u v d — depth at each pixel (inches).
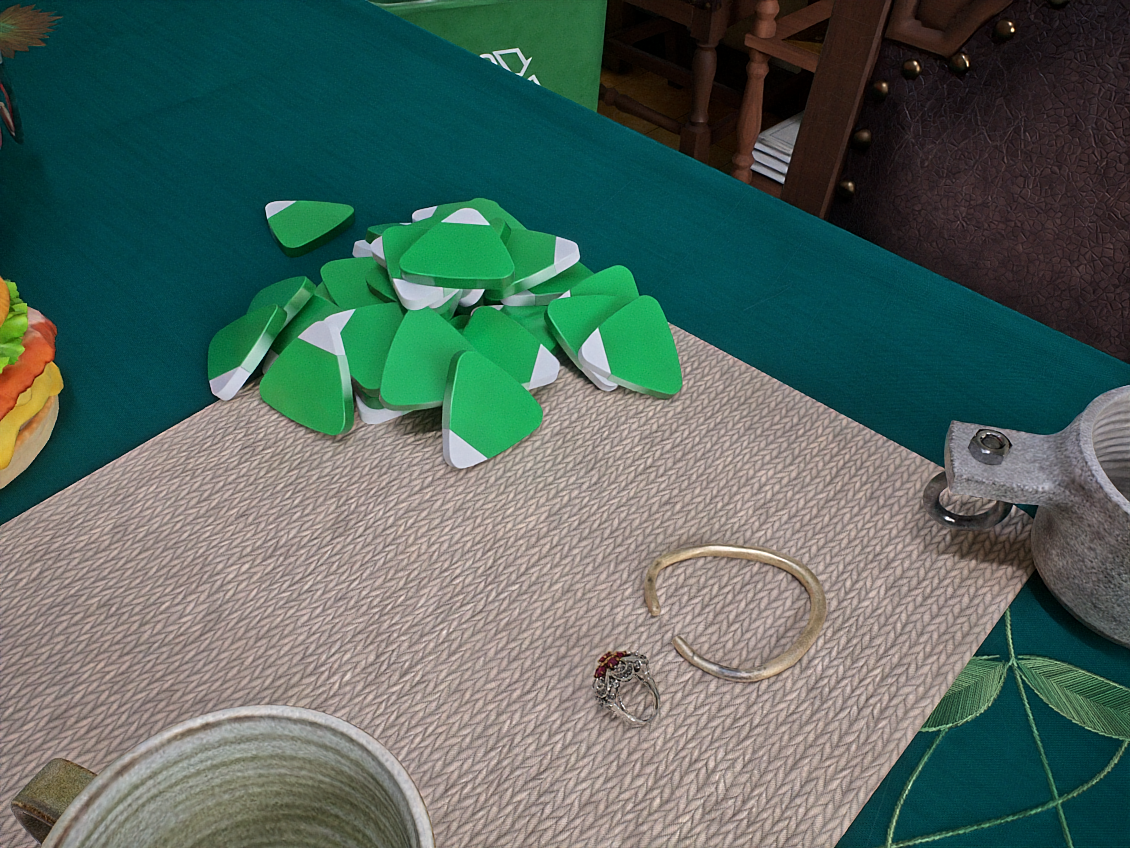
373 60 29.40
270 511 17.00
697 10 67.17
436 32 59.05
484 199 23.26
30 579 15.89
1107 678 15.22
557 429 18.56
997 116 22.18
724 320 21.17
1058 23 21.06
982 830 13.51
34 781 11.27
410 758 13.91
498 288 18.12
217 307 21.10
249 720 11.46
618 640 15.34
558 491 17.47
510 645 15.24
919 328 21.00
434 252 18.30
